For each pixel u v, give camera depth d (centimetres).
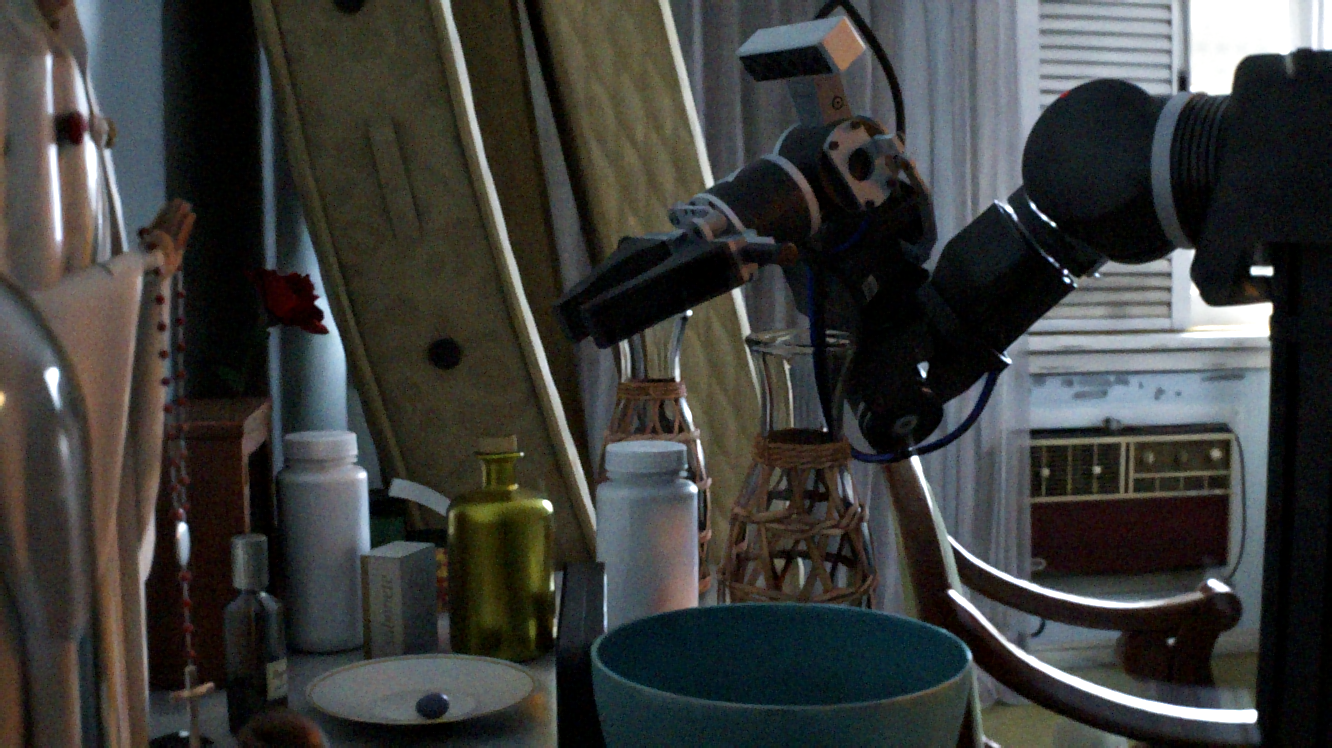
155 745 89.6
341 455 116.3
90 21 108.5
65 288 52.8
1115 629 202.8
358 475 117.1
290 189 244.5
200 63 157.6
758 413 223.6
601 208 219.5
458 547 113.8
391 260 142.0
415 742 95.7
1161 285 386.6
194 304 153.0
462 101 141.2
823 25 86.0
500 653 113.4
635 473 104.8
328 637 116.1
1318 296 87.3
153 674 106.2
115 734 56.4
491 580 112.9
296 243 252.7
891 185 90.1
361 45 139.2
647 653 78.6
